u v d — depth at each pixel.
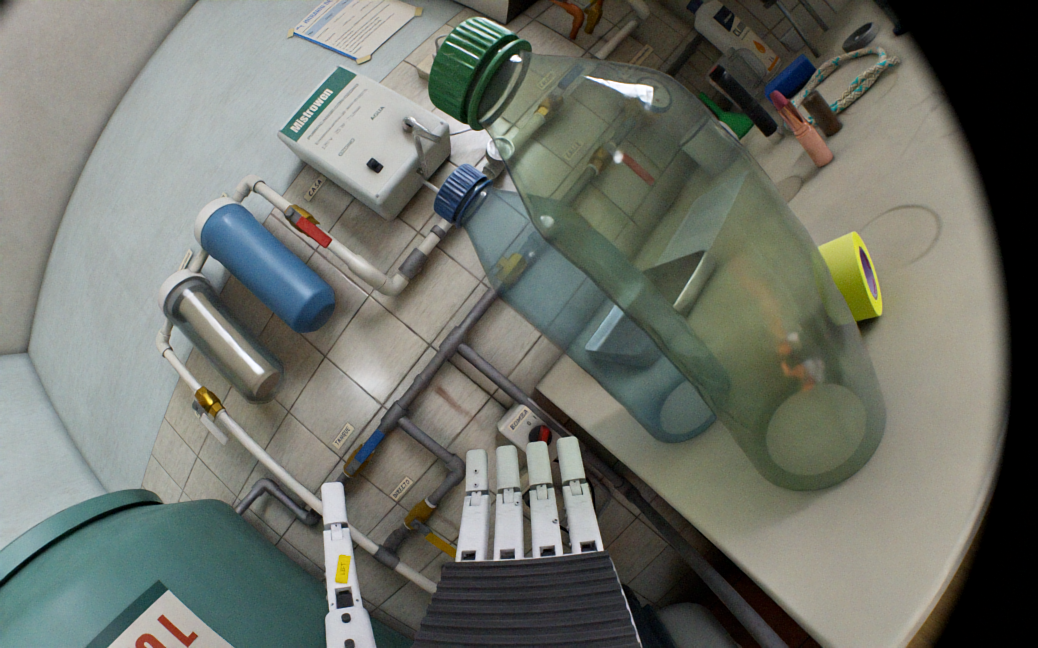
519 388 0.571
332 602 0.110
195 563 0.303
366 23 0.507
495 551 0.140
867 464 0.062
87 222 0.613
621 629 0.068
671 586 0.594
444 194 0.179
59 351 0.670
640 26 0.459
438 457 0.548
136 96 0.560
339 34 0.513
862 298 0.076
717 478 0.136
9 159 0.344
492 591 0.103
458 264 0.556
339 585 0.119
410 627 0.650
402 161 0.445
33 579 0.149
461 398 0.580
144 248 0.603
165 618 0.216
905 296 0.063
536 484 0.171
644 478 0.191
